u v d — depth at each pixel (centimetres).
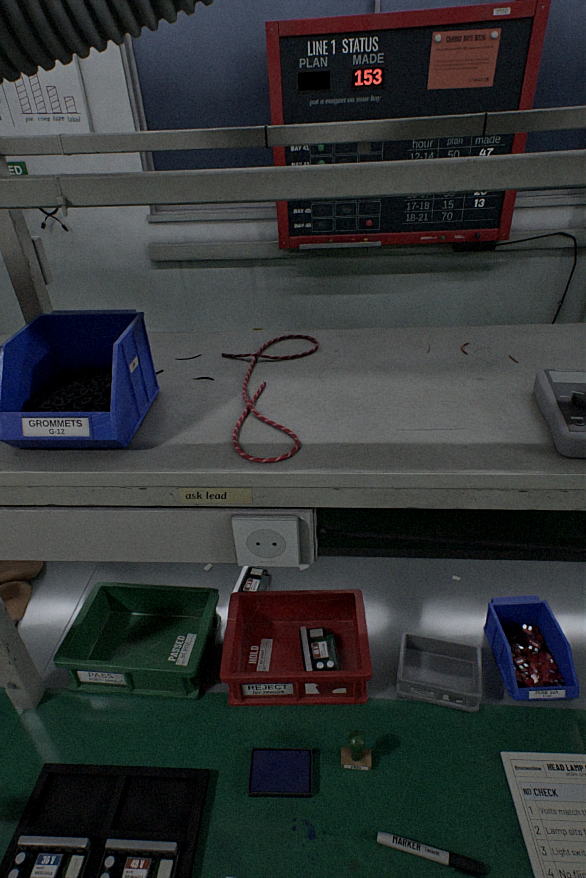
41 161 307.1
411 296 333.2
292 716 94.3
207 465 67.9
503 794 83.3
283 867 77.1
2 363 69.6
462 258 319.0
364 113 275.1
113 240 327.6
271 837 80.1
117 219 320.8
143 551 74.6
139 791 85.2
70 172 309.0
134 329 75.1
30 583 122.3
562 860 76.4
